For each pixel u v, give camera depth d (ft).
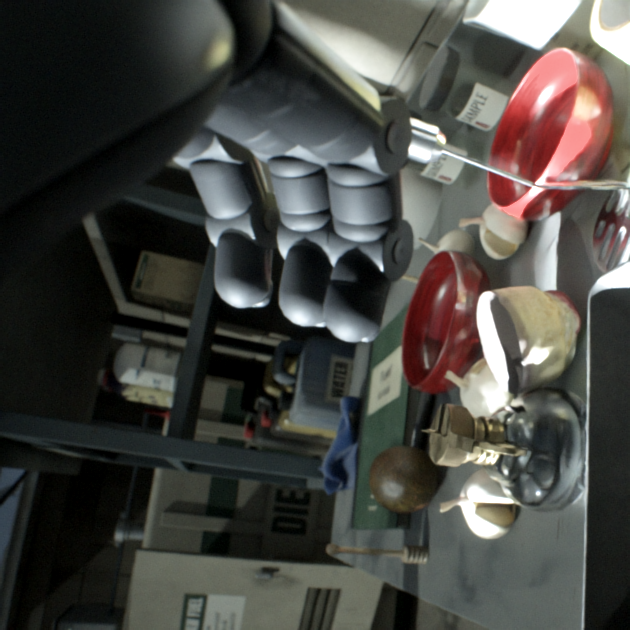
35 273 3.245
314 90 0.284
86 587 10.729
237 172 0.423
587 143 1.315
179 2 0.187
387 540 2.360
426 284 2.058
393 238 0.418
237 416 7.966
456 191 2.479
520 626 1.377
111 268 5.167
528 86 1.614
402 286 2.905
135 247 4.651
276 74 0.257
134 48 0.169
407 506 1.850
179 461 3.547
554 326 1.286
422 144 1.039
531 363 1.267
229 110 0.324
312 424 4.027
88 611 7.615
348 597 7.662
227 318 6.526
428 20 2.297
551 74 1.572
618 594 0.970
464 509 1.473
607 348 1.102
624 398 1.086
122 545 7.929
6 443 3.299
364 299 0.416
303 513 8.169
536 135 1.711
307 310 0.453
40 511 10.547
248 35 0.232
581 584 1.210
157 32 0.177
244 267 0.451
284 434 4.868
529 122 1.703
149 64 0.175
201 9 0.197
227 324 6.754
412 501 1.840
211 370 9.491
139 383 3.325
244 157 0.423
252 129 0.351
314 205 0.430
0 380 3.025
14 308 3.028
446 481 1.939
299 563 7.175
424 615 8.935
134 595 6.312
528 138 1.721
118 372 3.227
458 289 1.688
